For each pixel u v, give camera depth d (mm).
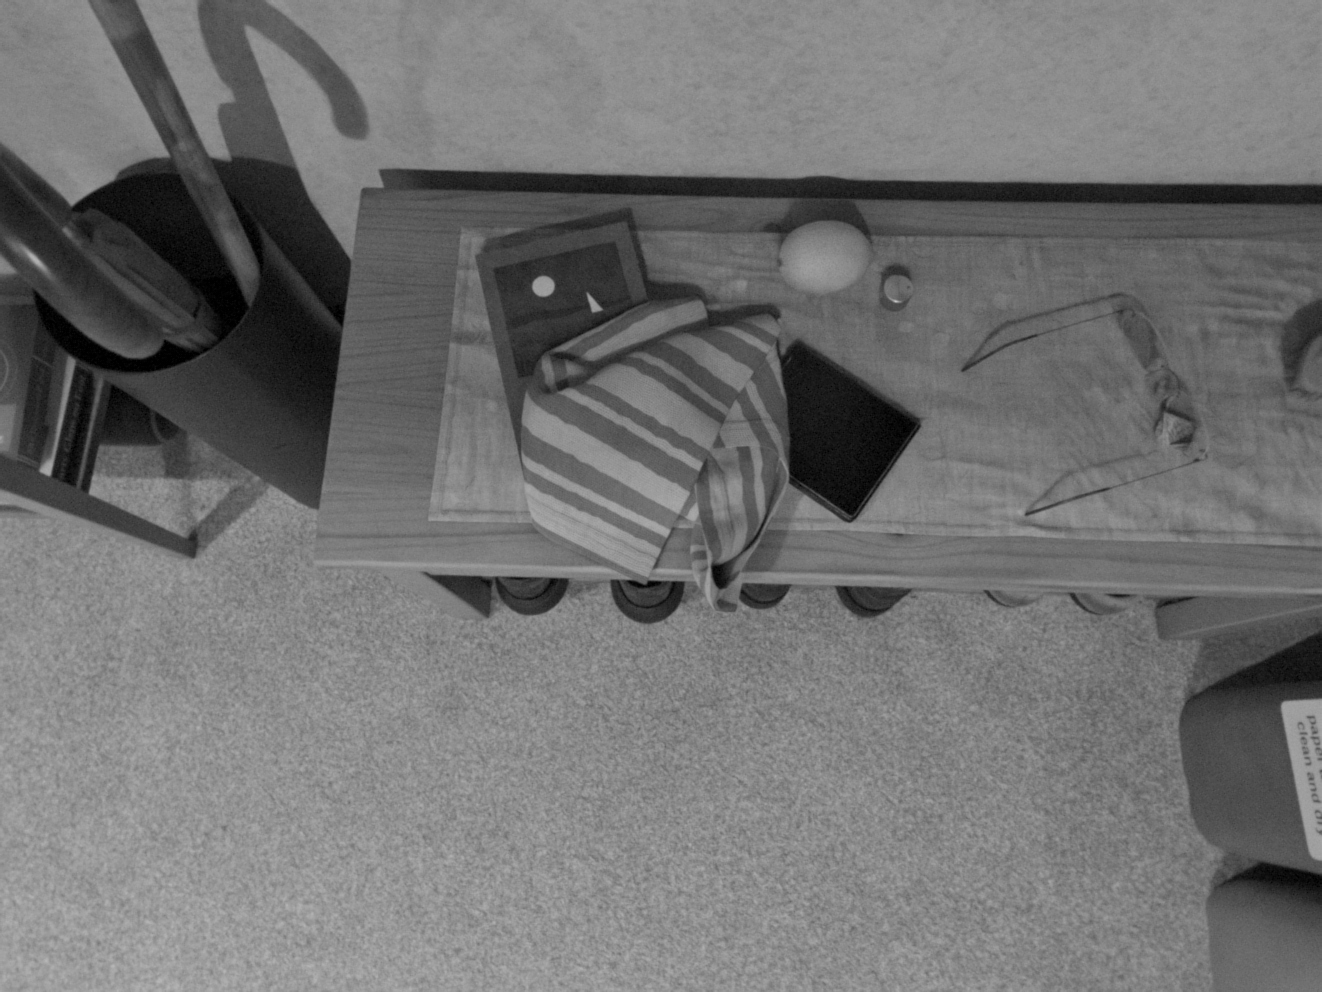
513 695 1125
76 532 1182
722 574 668
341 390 741
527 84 733
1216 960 1031
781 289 763
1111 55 689
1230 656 1137
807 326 754
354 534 709
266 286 775
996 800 1092
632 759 1105
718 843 1079
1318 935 882
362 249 776
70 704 1125
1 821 1089
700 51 693
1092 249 773
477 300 761
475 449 726
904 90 728
